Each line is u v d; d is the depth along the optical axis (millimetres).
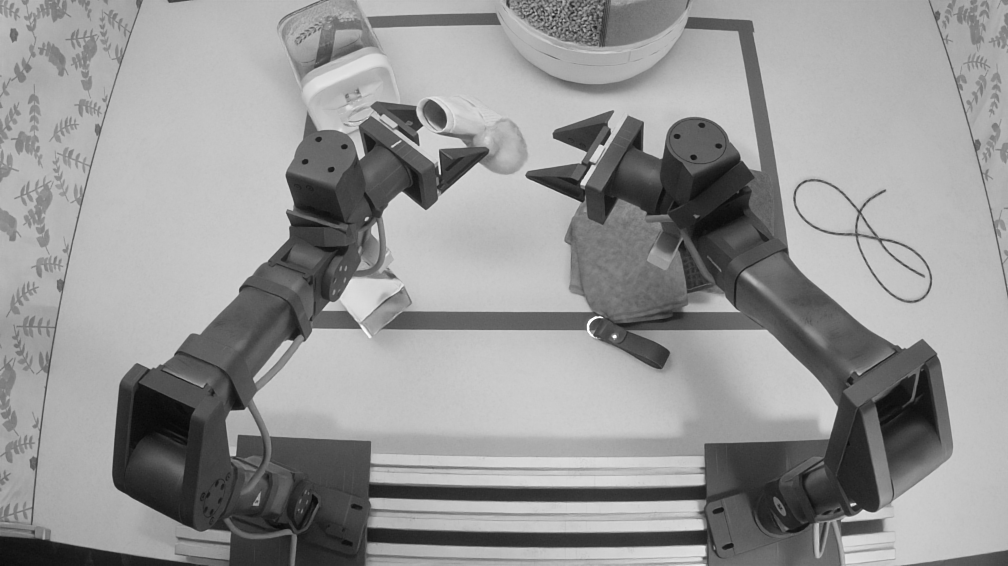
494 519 931
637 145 807
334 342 1045
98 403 1013
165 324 1055
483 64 1199
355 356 1038
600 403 1013
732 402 1011
